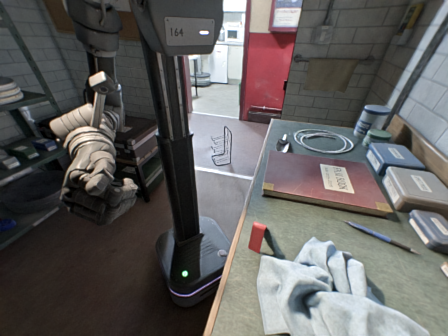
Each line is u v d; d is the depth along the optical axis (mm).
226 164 2341
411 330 333
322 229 505
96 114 337
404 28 1015
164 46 532
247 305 366
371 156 747
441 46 792
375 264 437
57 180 1679
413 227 516
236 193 1951
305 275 359
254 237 437
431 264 445
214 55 5064
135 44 1594
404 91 906
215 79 5371
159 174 2008
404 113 901
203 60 5228
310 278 353
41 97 1366
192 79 4987
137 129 1659
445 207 518
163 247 1197
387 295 391
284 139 856
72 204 259
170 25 507
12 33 1209
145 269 1341
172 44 536
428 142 715
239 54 4925
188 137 871
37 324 1124
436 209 530
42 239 1518
